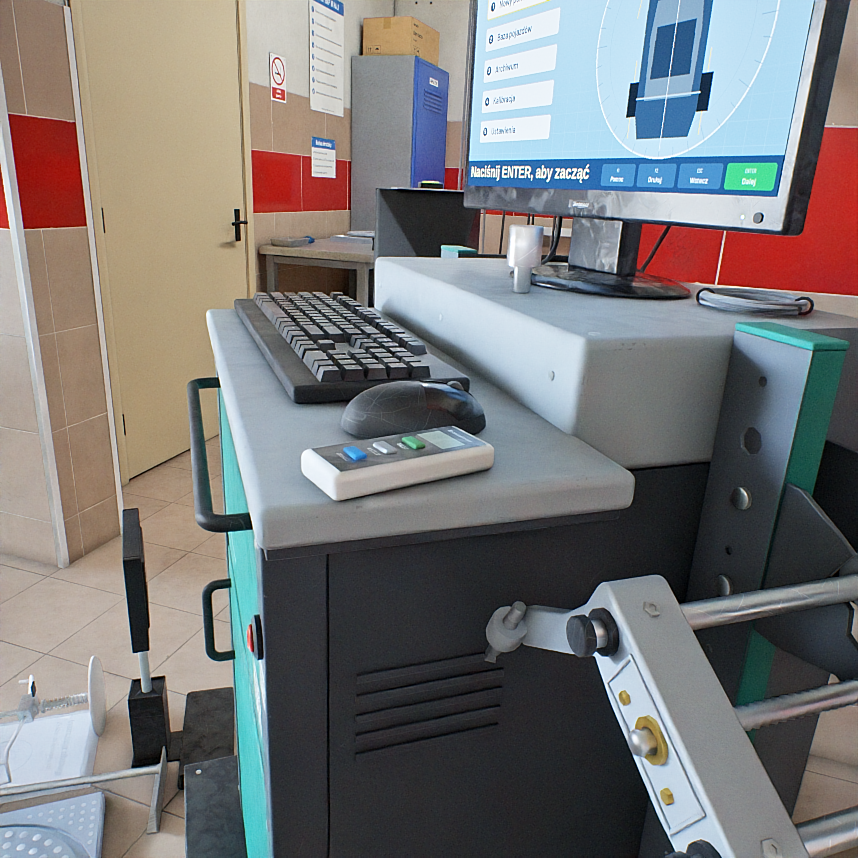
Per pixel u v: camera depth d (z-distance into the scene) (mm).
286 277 3958
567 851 668
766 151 563
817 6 515
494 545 527
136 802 1462
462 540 516
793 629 500
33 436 2180
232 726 1670
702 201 624
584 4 723
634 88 677
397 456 415
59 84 2031
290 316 798
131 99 2695
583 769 639
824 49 518
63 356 2186
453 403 492
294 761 529
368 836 580
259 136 3518
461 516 419
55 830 1365
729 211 601
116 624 2035
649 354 515
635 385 519
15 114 1914
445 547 514
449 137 4919
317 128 4045
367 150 4441
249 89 3385
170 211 2990
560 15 756
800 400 478
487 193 918
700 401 544
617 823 679
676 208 650
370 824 577
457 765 587
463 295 700
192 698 1754
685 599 611
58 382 2182
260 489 405
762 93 561
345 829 570
